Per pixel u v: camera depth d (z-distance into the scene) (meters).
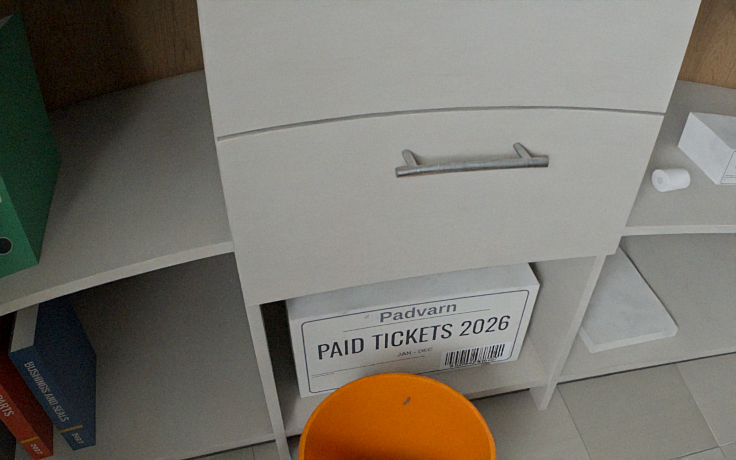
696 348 1.196
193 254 0.668
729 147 0.855
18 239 0.601
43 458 0.975
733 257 1.375
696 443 1.197
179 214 0.694
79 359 0.974
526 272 0.978
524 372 1.127
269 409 0.962
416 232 0.707
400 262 0.744
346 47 0.470
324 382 1.047
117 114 0.842
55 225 0.686
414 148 0.597
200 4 0.385
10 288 0.626
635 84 0.569
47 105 0.853
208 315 1.154
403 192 0.648
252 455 1.120
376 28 0.459
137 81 0.896
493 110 0.574
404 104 0.544
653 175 0.880
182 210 0.698
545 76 0.545
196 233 0.675
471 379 1.110
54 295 0.638
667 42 0.518
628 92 0.578
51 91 0.831
